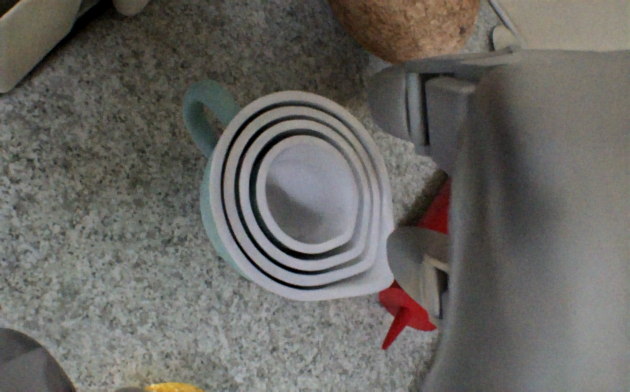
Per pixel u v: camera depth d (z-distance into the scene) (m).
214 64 0.277
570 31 0.464
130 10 0.236
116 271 0.228
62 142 0.222
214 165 0.193
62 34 0.218
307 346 0.285
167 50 0.261
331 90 0.328
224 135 0.197
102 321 0.220
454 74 0.102
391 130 0.133
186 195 0.255
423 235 0.150
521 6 0.471
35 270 0.207
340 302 0.305
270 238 0.216
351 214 0.232
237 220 0.197
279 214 0.259
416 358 0.337
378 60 0.361
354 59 0.346
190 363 0.242
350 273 0.227
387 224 0.243
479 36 0.453
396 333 0.288
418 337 0.341
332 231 0.233
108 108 0.237
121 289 0.228
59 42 0.239
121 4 0.232
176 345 0.240
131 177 0.239
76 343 0.212
